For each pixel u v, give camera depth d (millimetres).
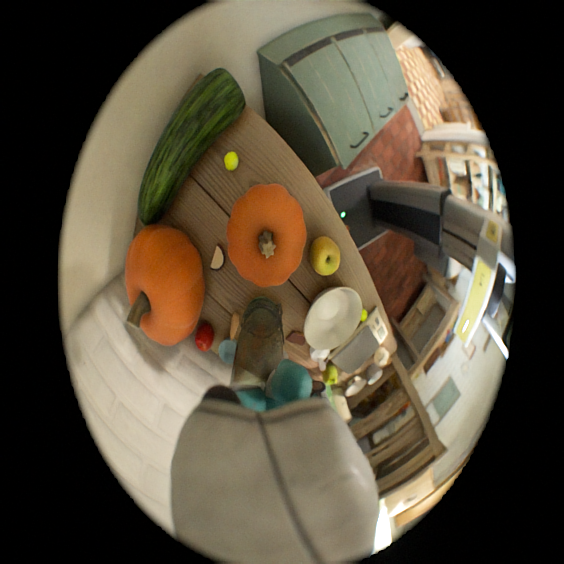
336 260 256
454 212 223
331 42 126
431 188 334
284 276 224
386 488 174
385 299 1620
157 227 178
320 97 270
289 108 363
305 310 372
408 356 1556
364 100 281
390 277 1486
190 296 212
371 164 971
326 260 267
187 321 211
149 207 158
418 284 1619
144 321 169
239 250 199
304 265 322
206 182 229
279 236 200
